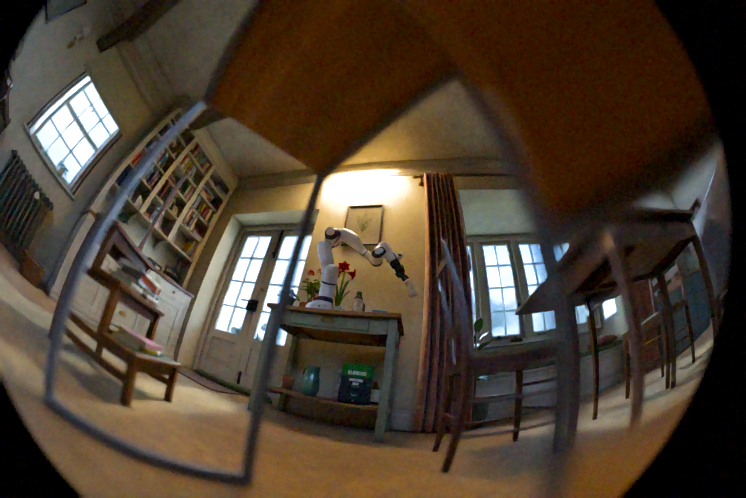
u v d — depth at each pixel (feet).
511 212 8.619
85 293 3.600
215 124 8.694
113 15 2.977
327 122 2.214
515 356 2.138
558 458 0.217
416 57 1.574
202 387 4.445
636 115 0.228
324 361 5.801
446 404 2.867
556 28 0.203
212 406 3.050
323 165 2.664
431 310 5.820
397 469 1.764
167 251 8.089
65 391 0.539
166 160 7.715
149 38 4.995
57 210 3.302
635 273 1.628
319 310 4.937
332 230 6.401
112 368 1.344
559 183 0.473
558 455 0.224
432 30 0.293
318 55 1.667
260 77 1.855
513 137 0.419
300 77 1.848
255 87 1.942
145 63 5.627
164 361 2.122
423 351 5.089
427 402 4.441
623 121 0.264
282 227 10.304
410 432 4.061
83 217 4.030
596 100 0.271
